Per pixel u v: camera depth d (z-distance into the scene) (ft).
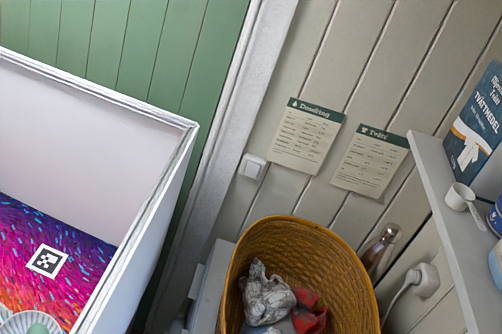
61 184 4.036
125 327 3.221
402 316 3.380
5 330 3.079
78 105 3.547
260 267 3.548
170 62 3.598
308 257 3.626
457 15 2.834
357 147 3.455
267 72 3.347
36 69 3.465
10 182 4.291
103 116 3.509
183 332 3.231
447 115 3.168
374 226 3.803
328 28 3.139
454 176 2.693
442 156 2.887
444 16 2.870
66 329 3.312
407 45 3.022
